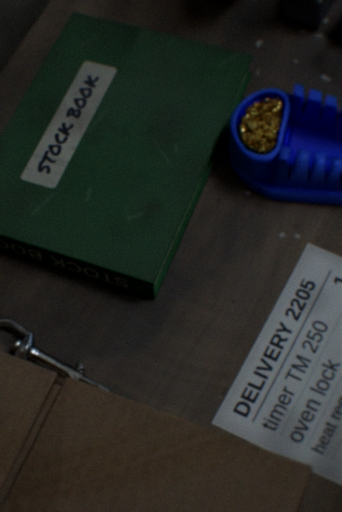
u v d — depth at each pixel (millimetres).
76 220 679
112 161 700
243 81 749
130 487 439
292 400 618
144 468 442
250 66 759
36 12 834
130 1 808
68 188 693
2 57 807
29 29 833
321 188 679
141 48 751
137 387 636
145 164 696
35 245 673
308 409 613
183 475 438
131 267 655
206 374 635
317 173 667
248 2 794
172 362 642
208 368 637
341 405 612
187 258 679
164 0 805
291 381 624
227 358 639
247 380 628
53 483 444
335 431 604
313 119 703
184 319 656
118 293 672
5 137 722
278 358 633
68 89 738
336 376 622
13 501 441
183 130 707
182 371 638
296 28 774
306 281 659
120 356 648
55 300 675
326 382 621
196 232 689
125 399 460
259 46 768
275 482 432
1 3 772
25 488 444
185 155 696
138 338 653
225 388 629
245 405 620
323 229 678
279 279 663
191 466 440
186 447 445
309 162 668
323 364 627
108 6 808
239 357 638
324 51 759
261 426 612
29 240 675
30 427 459
